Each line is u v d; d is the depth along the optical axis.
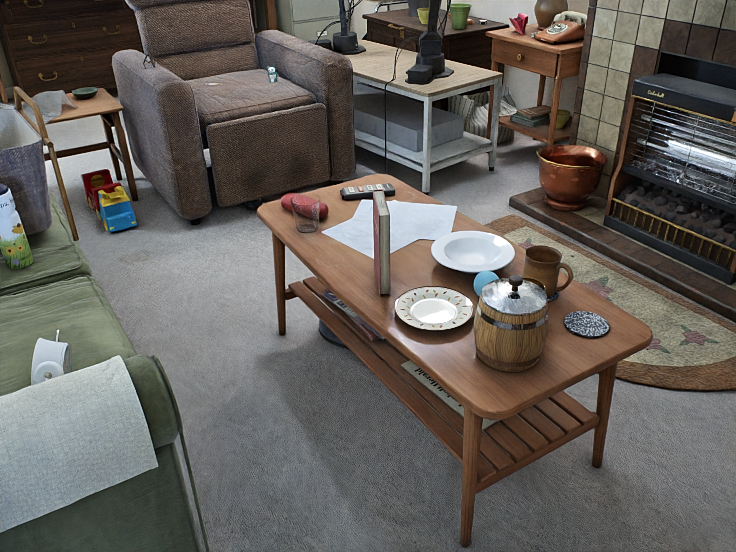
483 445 1.435
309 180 2.883
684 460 1.615
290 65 2.985
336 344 2.039
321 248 1.687
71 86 4.222
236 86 2.876
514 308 1.187
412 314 1.411
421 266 1.598
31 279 1.586
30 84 4.095
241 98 2.735
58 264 1.635
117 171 3.183
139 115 2.745
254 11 5.044
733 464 1.601
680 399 1.800
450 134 3.119
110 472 0.961
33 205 1.655
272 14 4.671
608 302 1.446
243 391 1.871
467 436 1.275
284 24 4.730
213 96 2.767
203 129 2.623
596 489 1.546
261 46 3.205
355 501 1.533
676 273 2.272
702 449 1.644
